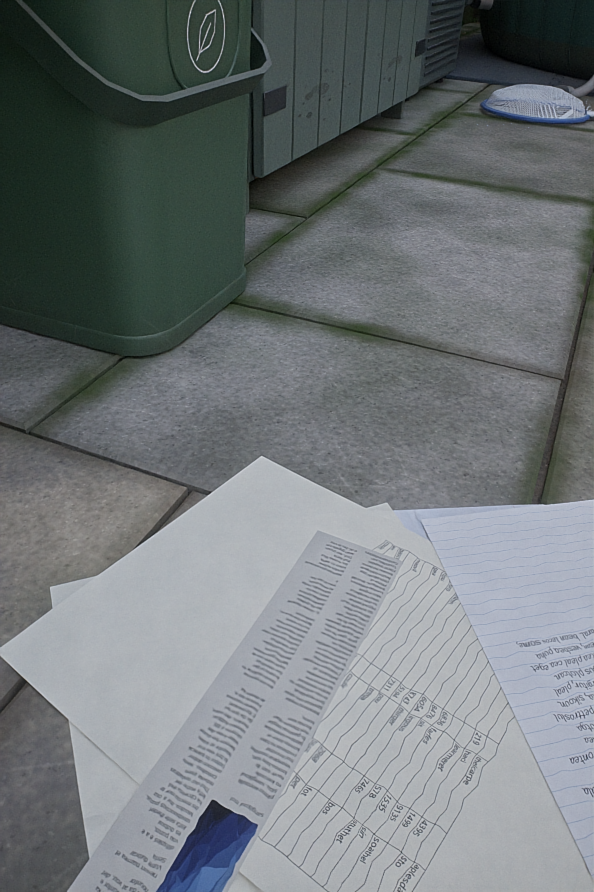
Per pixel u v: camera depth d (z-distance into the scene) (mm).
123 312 619
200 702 361
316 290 784
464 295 788
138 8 475
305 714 358
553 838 309
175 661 382
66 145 535
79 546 452
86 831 307
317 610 414
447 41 1811
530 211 1046
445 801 323
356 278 815
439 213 1019
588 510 496
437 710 363
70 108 514
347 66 1099
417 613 414
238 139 658
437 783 330
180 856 298
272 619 407
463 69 2163
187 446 543
